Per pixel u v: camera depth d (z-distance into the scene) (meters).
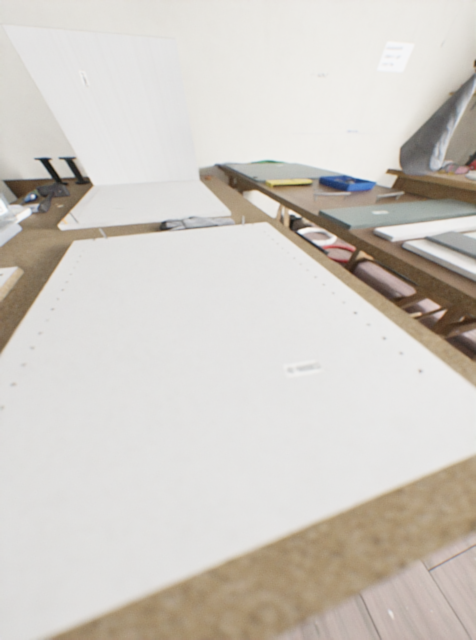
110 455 0.192
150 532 0.155
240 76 1.388
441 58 1.584
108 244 0.537
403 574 0.547
